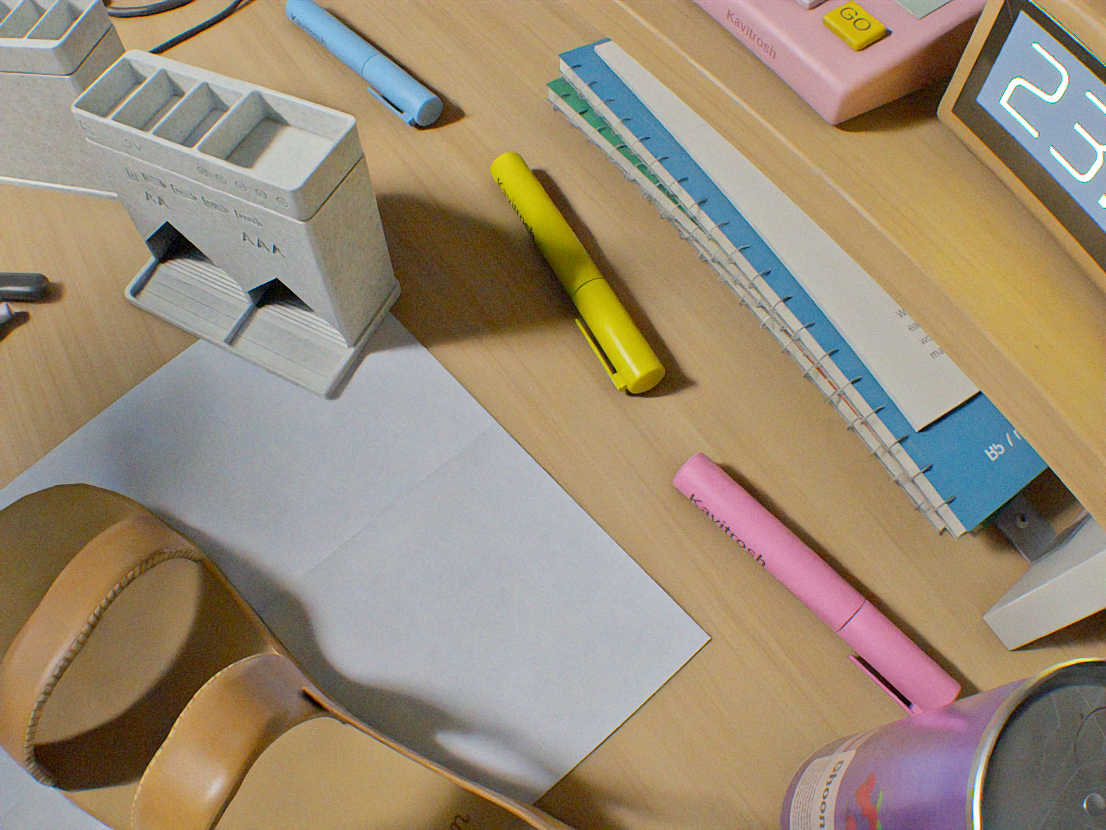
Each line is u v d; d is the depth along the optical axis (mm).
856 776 178
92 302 324
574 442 296
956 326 203
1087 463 183
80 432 295
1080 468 186
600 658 260
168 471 288
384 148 361
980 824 117
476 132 366
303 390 304
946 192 216
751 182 311
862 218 213
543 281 328
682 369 310
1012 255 206
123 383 306
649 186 332
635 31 254
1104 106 170
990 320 196
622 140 335
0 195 354
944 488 255
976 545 277
